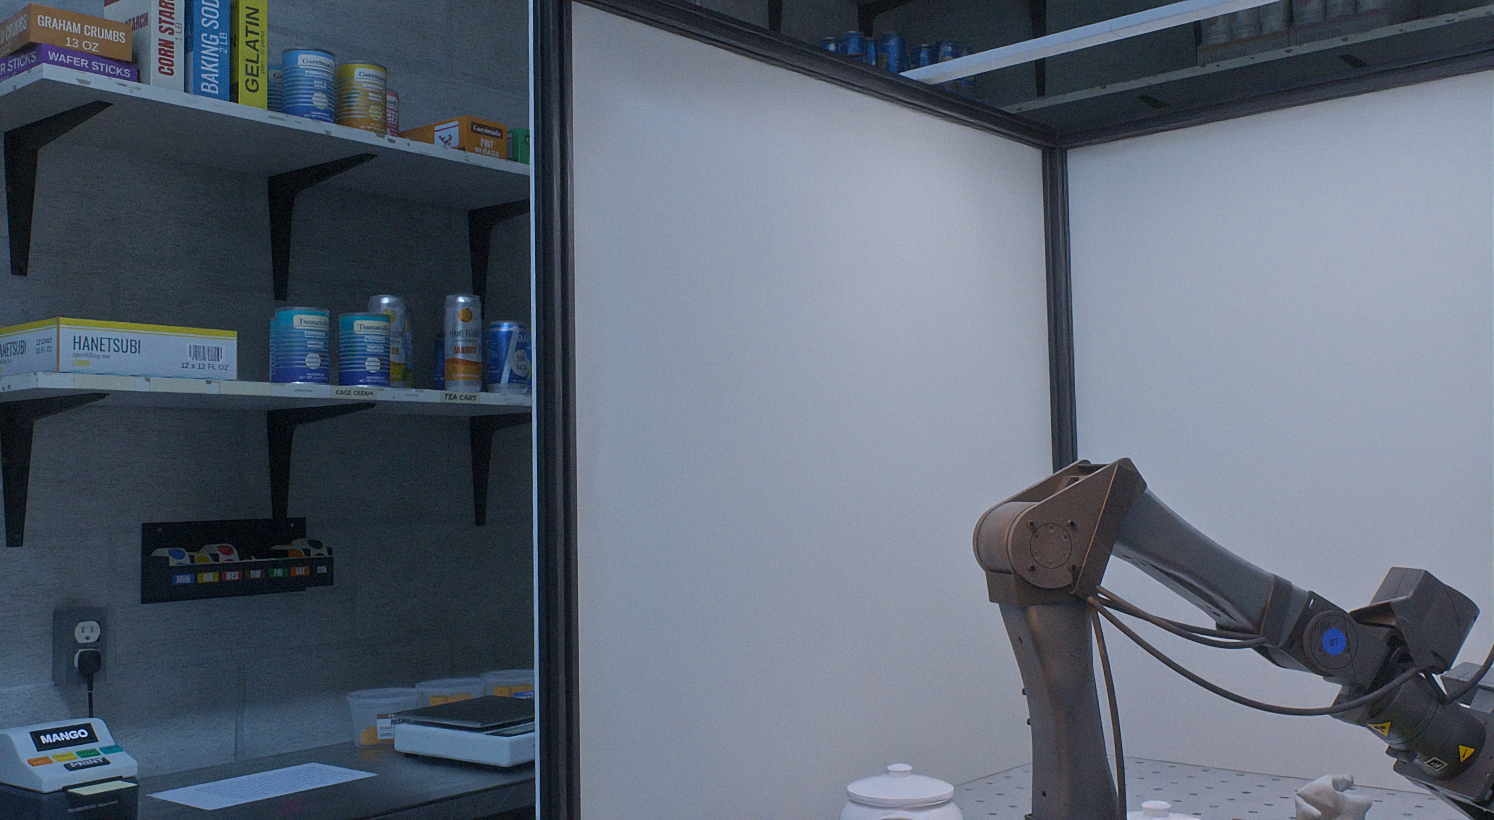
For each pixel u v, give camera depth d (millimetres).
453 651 2506
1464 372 1845
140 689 2067
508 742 1992
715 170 1667
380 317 2091
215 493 2176
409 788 1903
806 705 1731
